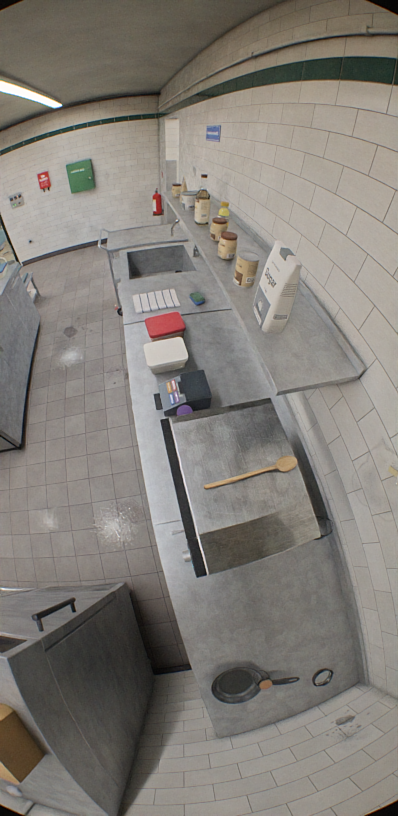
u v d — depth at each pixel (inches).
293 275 19.75
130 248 77.73
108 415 82.75
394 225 13.74
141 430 42.51
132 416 82.91
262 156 26.56
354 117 9.39
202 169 51.19
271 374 23.73
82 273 126.44
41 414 81.82
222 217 37.77
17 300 78.00
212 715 18.50
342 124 11.27
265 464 28.63
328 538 33.88
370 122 8.43
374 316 20.52
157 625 51.90
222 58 15.32
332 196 19.04
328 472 34.19
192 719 21.55
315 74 7.70
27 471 71.37
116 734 12.61
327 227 22.21
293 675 22.16
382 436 22.65
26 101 28.50
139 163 101.94
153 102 65.77
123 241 79.95
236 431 30.59
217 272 32.24
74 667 17.10
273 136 21.61
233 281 31.18
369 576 24.26
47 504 66.88
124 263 68.96
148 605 54.85
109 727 12.97
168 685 35.35
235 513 25.83
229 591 30.39
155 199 117.98
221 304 59.28
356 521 27.92
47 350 96.60
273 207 30.58
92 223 130.52
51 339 99.79
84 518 65.98
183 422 30.95
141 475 73.50
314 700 18.51
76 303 112.01
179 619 28.03
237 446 29.65
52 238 129.30
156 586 57.82
